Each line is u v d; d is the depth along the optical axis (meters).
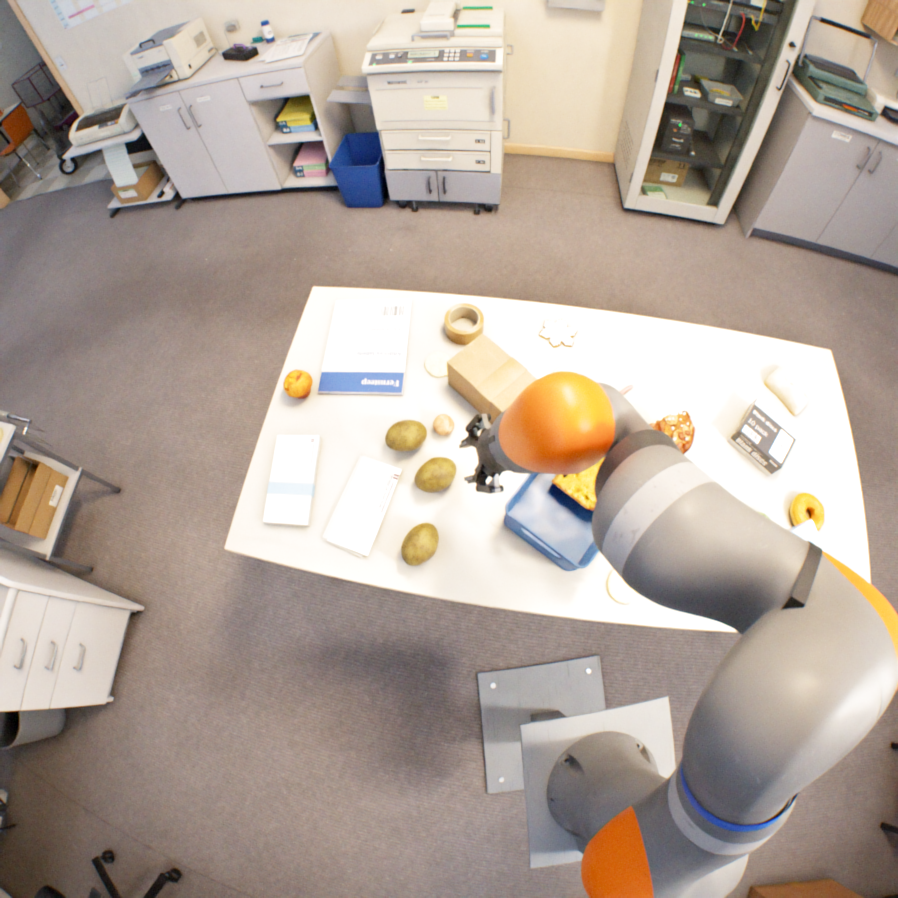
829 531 0.786
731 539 0.318
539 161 2.573
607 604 0.843
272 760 1.406
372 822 1.262
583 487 0.892
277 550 1.012
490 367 1.015
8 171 4.436
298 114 2.295
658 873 0.312
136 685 1.591
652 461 0.394
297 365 1.229
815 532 0.698
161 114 2.253
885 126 1.189
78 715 1.551
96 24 2.095
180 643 1.651
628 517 0.381
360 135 2.465
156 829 1.305
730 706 0.229
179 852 1.256
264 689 1.532
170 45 1.887
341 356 1.202
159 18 2.084
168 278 2.623
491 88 1.706
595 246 2.193
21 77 3.967
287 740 1.435
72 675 1.336
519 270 2.191
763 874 0.867
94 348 2.481
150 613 1.724
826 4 1.125
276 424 1.158
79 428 2.228
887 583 1.206
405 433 1.011
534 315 1.178
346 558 0.980
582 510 0.931
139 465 2.054
